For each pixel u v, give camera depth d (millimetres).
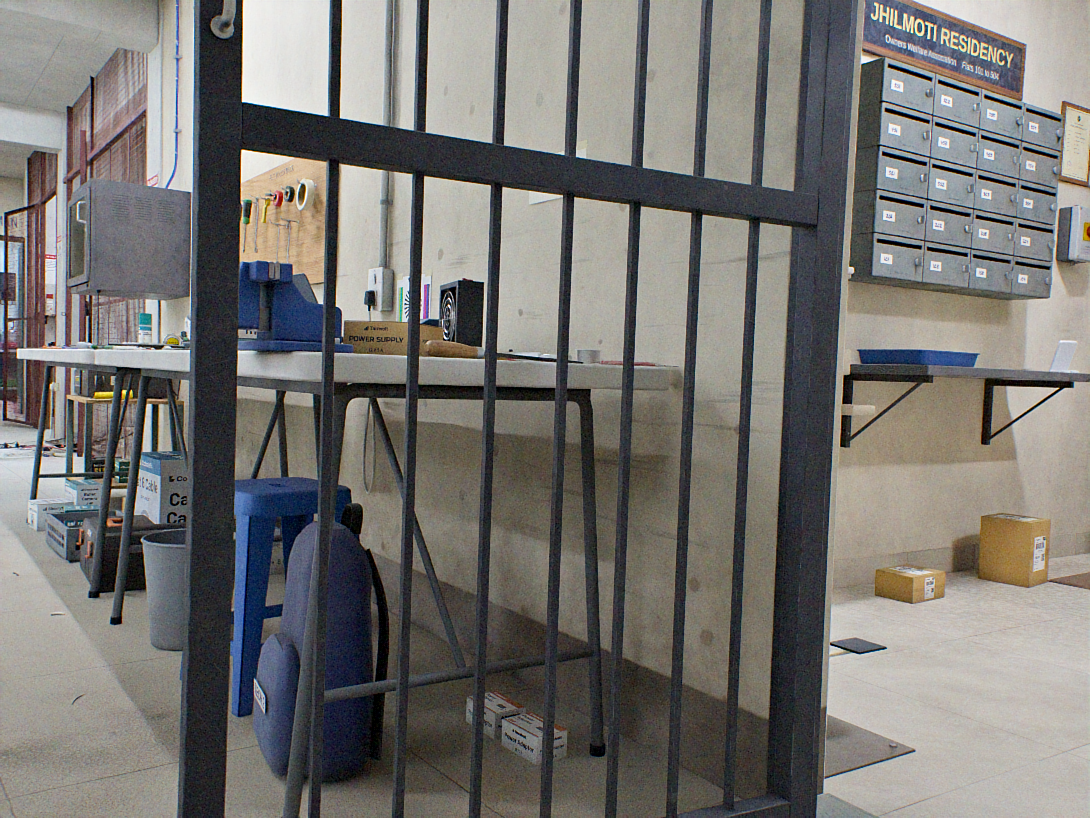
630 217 1313
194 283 1044
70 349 2997
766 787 1607
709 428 1724
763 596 1616
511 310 2277
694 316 1365
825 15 1441
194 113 1050
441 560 2559
